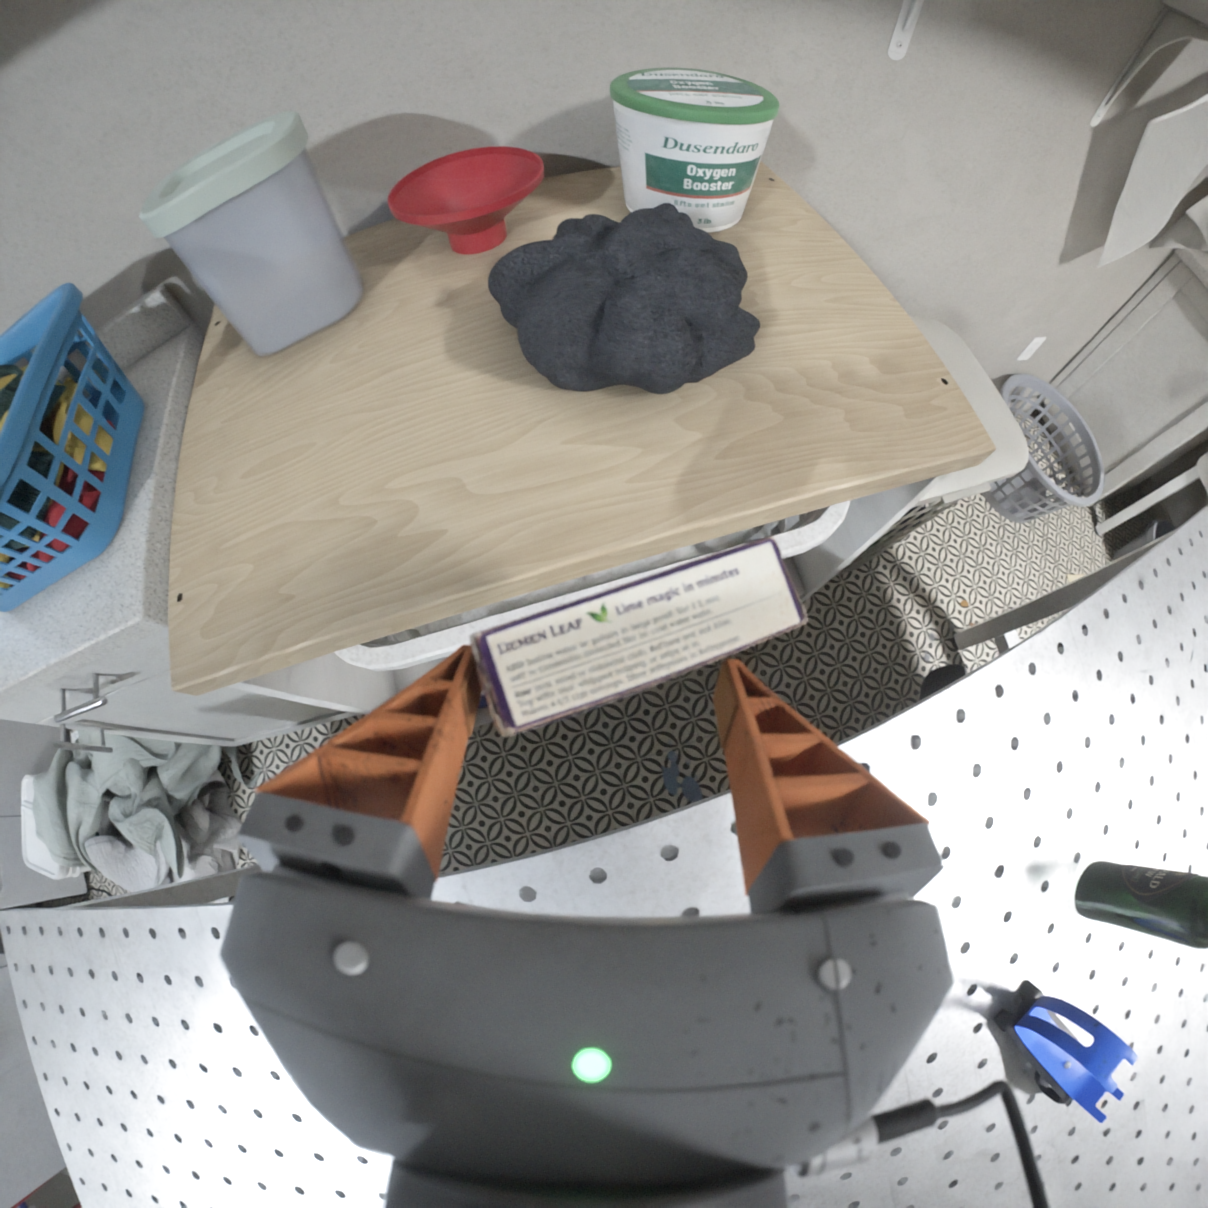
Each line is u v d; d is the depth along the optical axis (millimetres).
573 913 310
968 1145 209
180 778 940
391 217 444
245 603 303
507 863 321
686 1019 58
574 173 440
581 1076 50
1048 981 257
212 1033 259
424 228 416
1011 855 301
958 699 343
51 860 726
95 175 216
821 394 340
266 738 1058
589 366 316
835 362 350
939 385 346
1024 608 887
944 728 337
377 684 657
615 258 276
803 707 1164
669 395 339
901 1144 221
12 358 258
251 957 57
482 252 396
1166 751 309
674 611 132
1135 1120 178
